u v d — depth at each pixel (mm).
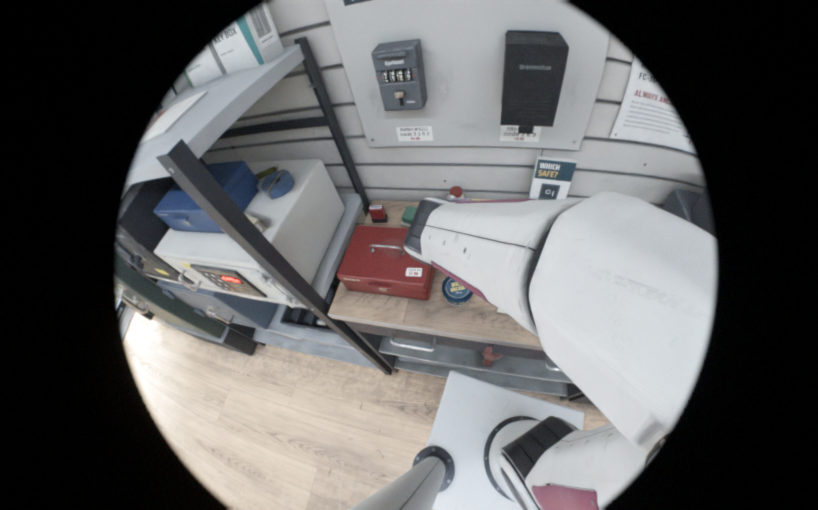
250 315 1075
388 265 694
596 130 603
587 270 90
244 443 1363
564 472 190
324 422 1385
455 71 555
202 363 1677
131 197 603
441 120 662
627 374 73
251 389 1537
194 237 649
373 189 949
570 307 92
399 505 163
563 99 549
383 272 685
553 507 206
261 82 451
